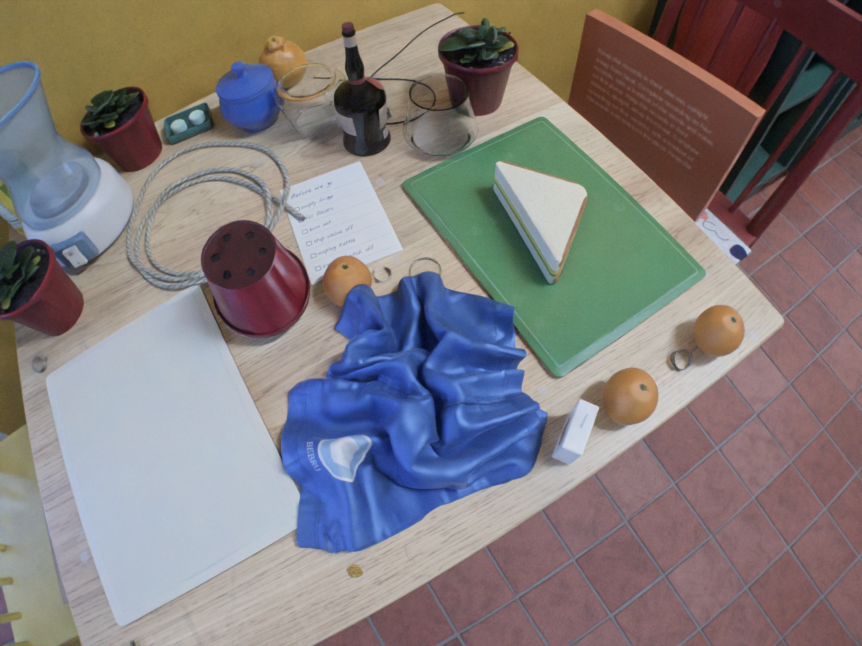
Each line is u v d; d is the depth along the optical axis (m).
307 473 0.414
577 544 1.057
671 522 1.057
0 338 0.808
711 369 0.446
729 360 0.448
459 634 0.989
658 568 1.016
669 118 0.709
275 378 0.473
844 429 1.105
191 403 0.459
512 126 0.607
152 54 0.602
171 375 0.474
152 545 0.399
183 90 0.673
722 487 1.080
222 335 0.493
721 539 1.026
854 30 0.542
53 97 0.561
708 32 0.876
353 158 0.598
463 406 0.404
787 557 0.984
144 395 0.466
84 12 0.502
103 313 0.523
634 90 0.730
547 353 0.459
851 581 0.935
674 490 1.090
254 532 0.402
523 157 0.572
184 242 0.559
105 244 0.550
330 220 0.553
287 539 0.404
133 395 0.467
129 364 0.483
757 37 0.805
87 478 0.429
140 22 0.556
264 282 0.405
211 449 0.438
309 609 0.377
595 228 0.520
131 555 0.395
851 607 0.909
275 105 0.604
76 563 0.398
